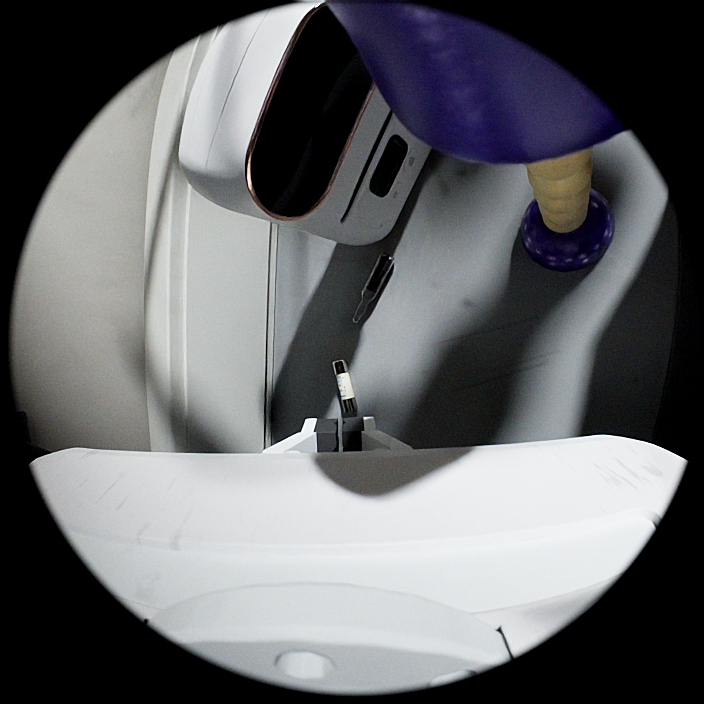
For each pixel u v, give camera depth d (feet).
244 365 0.788
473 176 0.520
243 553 0.180
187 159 0.343
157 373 0.678
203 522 0.198
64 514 0.184
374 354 0.674
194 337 0.669
